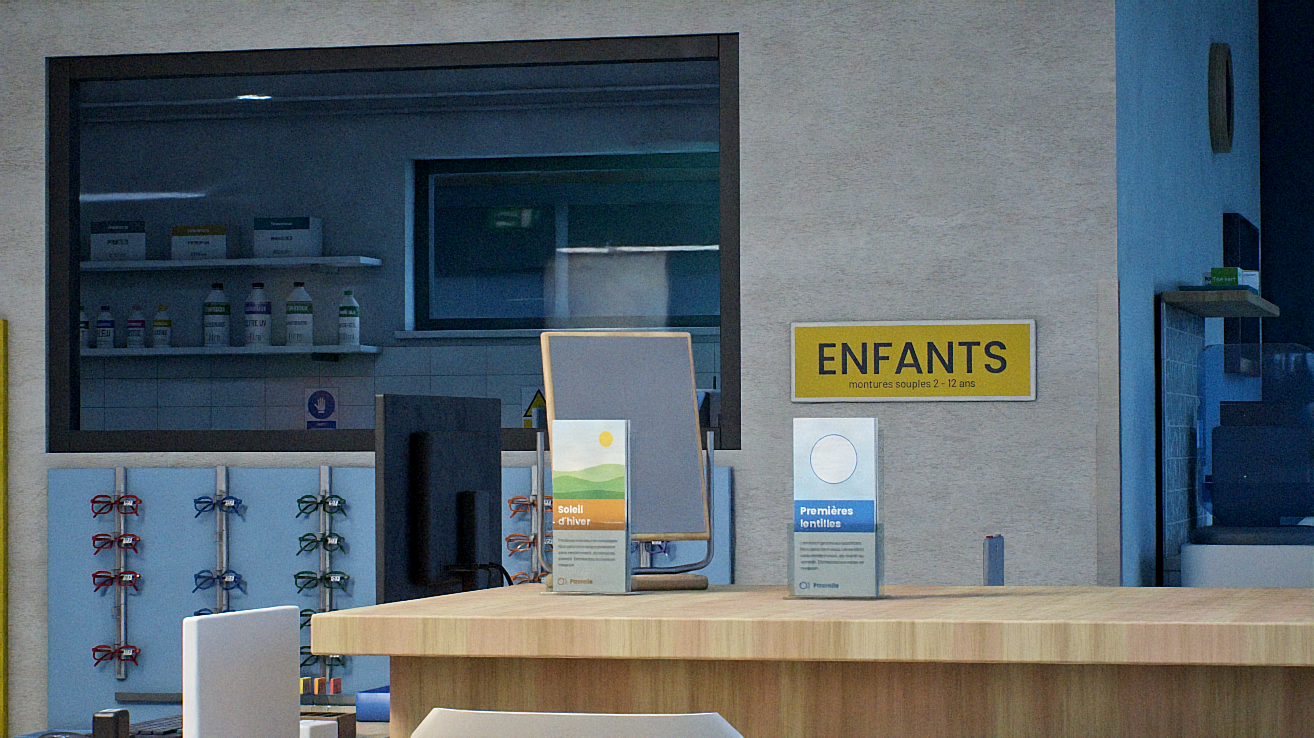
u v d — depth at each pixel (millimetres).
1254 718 3563
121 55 7562
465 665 3777
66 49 7572
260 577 7397
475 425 4883
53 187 7594
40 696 7553
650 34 7241
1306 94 10844
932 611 3689
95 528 7495
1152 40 7709
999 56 7055
